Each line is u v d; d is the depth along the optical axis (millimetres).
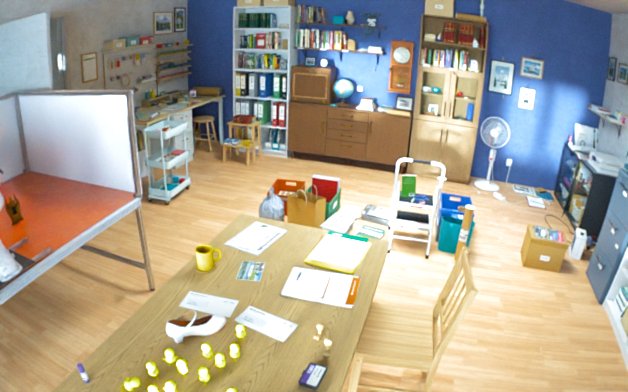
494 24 4245
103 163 2493
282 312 1541
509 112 4587
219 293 1634
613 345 2091
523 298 2711
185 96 5358
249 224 2201
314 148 5270
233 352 1261
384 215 3817
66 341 2163
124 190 2516
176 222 3728
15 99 2556
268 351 1340
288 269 1819
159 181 4274
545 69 4211
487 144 4565
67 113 2446
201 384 1178
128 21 4403
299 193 3710
